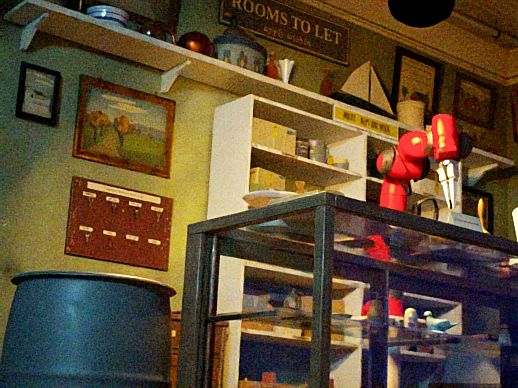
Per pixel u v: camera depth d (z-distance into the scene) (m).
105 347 2.495
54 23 4.523
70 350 2.478
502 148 6.831
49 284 2.557
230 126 5.064
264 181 4.987
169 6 5.126
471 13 6.312
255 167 5.302
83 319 2.504
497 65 6.896
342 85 5.908
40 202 4.497
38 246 4.454
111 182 4.758
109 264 4.674
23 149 4.488
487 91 6.761
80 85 4.717
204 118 5.190
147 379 2.547
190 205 5.036
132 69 4.949
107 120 4.790
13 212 4.404
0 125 4.435
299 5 5.789
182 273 4.933
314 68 5.780
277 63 5.546
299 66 5.704
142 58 4.892
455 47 6.623
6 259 4.344
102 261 4.652
